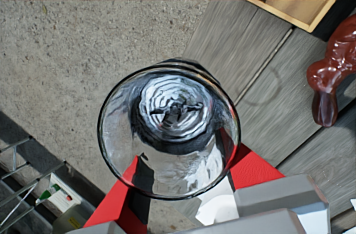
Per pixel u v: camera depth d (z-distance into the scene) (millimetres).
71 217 1936
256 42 373
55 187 2055
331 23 321
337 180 403
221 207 429
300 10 326
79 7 1405
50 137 2146
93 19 1394
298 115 389
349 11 308
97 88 1613
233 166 77
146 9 1217
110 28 1362
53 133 2095
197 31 409
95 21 1393
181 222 1788
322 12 280
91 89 1644
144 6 1215
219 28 390
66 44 1578
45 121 2076
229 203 423
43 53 1721
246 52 386
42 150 2311
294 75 367
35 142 2303
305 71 358
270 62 377
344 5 308
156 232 1993
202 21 398
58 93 1831
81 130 1888
